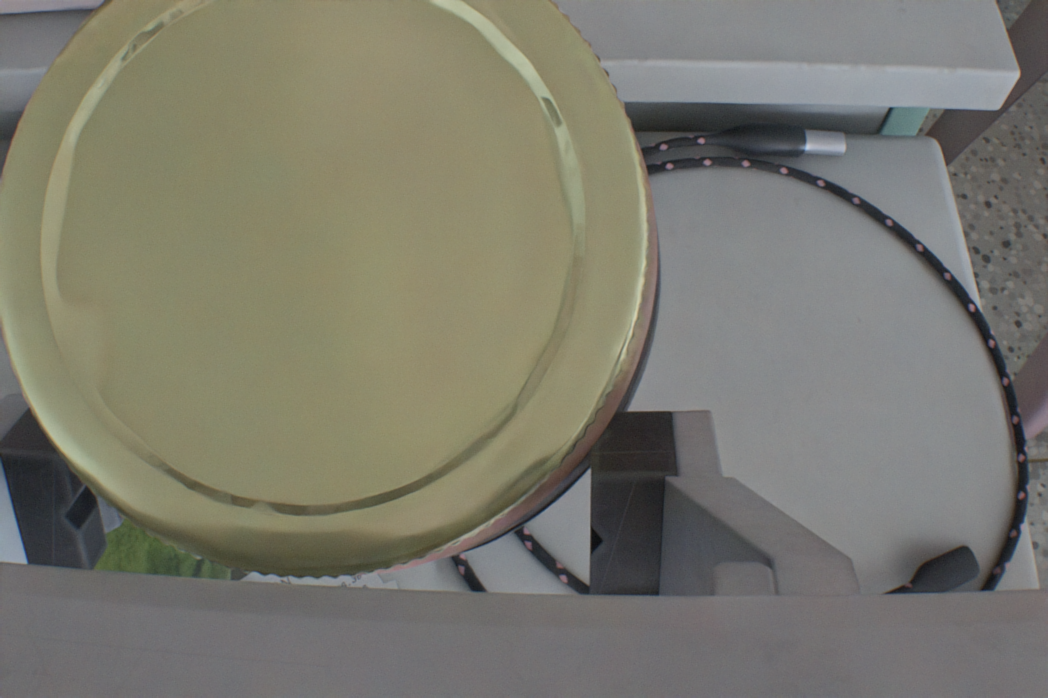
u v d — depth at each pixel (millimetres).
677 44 367
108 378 120
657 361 356
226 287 121
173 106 123
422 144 121
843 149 389
